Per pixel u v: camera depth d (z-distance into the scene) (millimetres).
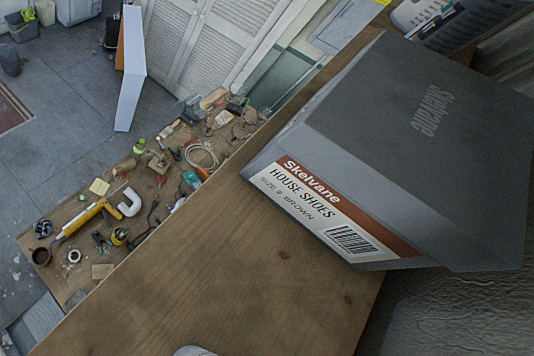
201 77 2588
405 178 194
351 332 232
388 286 278
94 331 213
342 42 1593
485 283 212
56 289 1060
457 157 211
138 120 2780
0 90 2808
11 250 1952
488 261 173
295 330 228
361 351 244
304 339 225
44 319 1705
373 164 198
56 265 1109
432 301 232
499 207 188
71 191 2259
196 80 2653
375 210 210
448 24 388
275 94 2174
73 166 2395
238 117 1702
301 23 1716
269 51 1963
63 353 203
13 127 2561
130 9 2455
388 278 286
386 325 246
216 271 249
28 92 2840
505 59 468
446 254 189
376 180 197
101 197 1299
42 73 3024
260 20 1900
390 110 235
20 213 2110
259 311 234
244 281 246
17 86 2872
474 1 362
